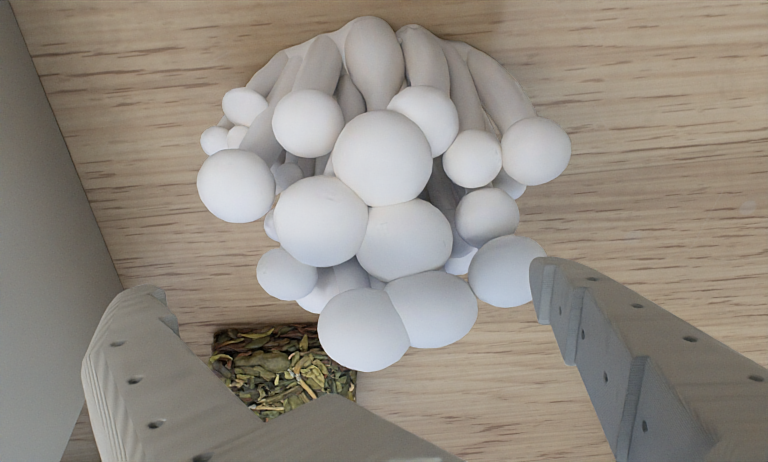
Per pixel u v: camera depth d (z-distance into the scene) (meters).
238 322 0.235
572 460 0.287
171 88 0.186
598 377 0.097
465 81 0.162
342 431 0.052
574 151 0.204
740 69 0.192
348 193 0.130
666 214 0.218
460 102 0.153
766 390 0.077
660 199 0.215
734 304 0.242
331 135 0.136
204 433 0.070
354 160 0.127
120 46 0.179
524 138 0.133
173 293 0.227
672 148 0.205
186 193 0.205
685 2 0.180
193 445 0.068
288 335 0.230
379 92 0.151
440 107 0.131
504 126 0.146
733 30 0.185
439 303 0.133
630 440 0.090
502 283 0.135
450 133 0.133
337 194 0.129
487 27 0.181
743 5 0.181
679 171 0.210
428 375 0.254
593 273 0.108
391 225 0.132
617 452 0.090
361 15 0.178
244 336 0.231
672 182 0.212
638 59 0.188
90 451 0.269
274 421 0.056
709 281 0.235
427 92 0.131
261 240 0.216
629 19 0.182
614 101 0.195
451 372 0.254
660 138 0.203
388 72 0.158
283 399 0.233
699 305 0.241
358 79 0.160
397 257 0.133
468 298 0.136
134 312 0.096
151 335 0.090
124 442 0.070
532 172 0.135
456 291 0.134
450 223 0.148
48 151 0.183
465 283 0.138
